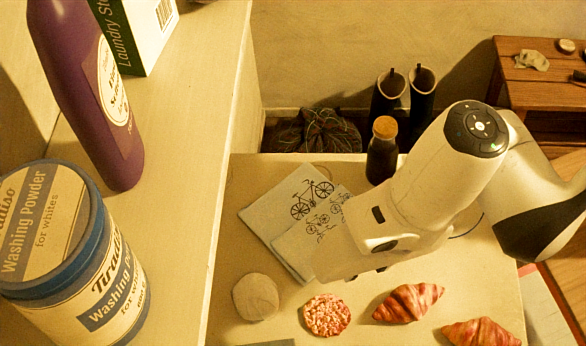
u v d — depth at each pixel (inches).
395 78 76.70
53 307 13.38
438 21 73.42
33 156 20.85
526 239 21.69
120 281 15.07
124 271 15.29
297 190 41.51
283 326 35.93
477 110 21.24
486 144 20.40
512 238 22.18
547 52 70.65
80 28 14.88
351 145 80.27
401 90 74.82
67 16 14.23
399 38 76.47
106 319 15.10
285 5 73.31
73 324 14.35
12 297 12.67
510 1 69.39
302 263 37.74
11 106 19.14
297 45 78.92
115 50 22.65
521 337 33.92
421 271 37.35
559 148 75.81
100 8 20.85
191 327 17.00
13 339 17.05
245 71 73.05
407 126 87.74
